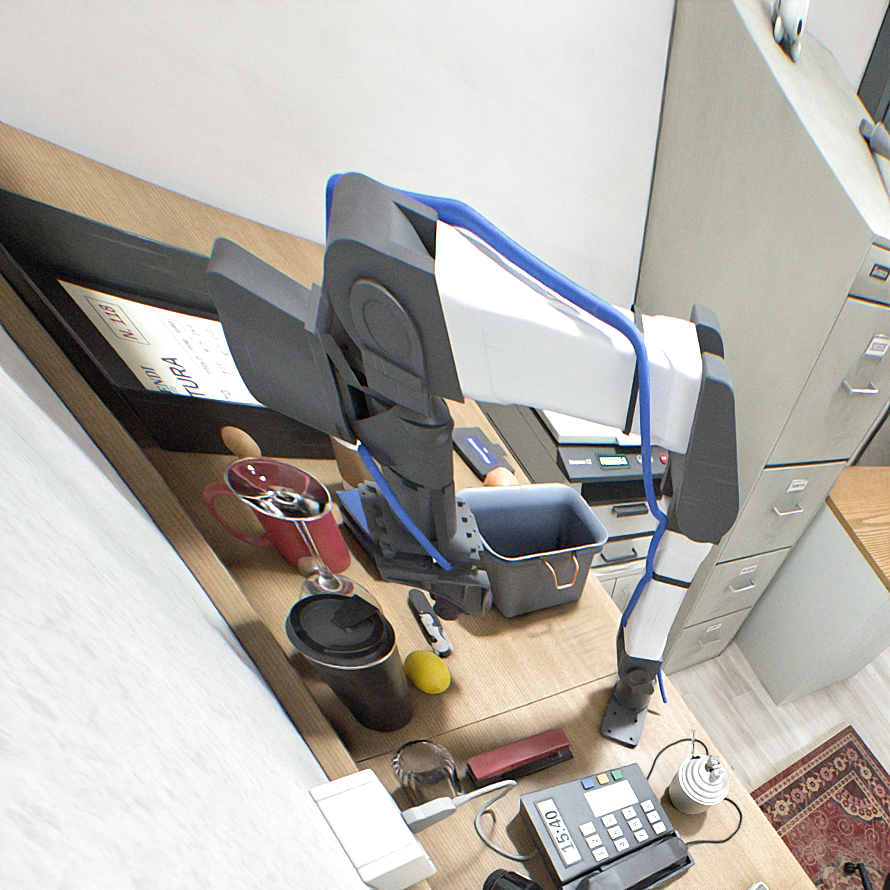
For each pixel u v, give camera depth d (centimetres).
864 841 207.3
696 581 147.3
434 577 42.8
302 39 75.3
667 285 111.9
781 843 75.7
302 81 77.1
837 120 94.3
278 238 82.2
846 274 85.5
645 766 70.8
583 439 93.0
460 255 28.2
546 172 96.0
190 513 58.6
